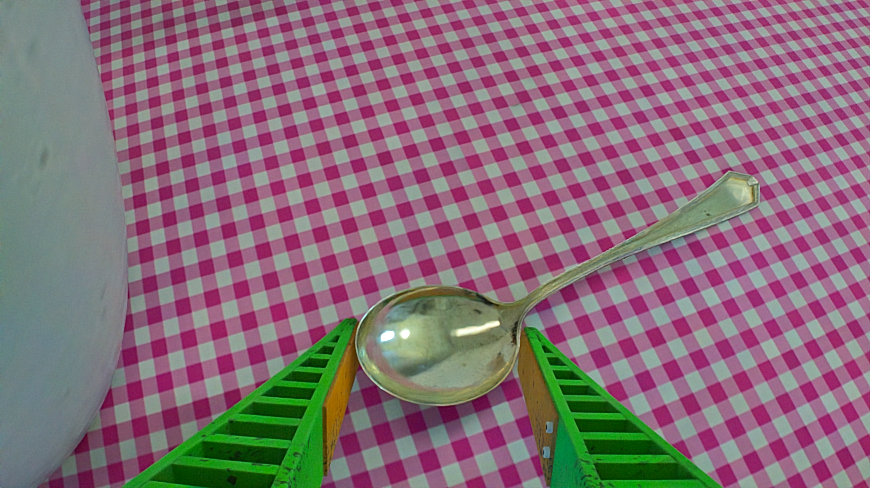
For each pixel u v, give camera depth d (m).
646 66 0.293
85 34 0.138
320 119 0.272
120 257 0.171
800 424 0.208
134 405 0.207
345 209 0.249
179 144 0.265
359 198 0.252
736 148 0.270
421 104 0.278
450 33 0.301
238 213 0.248
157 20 0.306
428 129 0.271
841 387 0.215
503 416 0.210
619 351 0.222
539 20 0.308
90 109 0.135
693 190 0.258
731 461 0.202
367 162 0.261
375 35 0.300
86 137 0.132
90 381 0.164
